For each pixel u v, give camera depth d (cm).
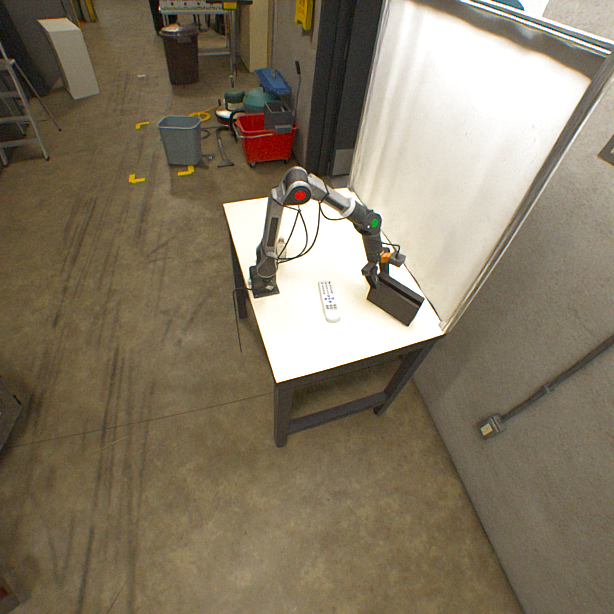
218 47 560.9
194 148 284.4
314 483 151.5
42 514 125.8
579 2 68.3
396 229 133.4
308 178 86.6
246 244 130.0
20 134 313.9
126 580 116.6
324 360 103.6
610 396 80.7
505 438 124.4
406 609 120.9
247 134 270.1
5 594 99.1
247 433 162.7
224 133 340.8
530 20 58.3
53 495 131.1
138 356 180.1
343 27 207.3
